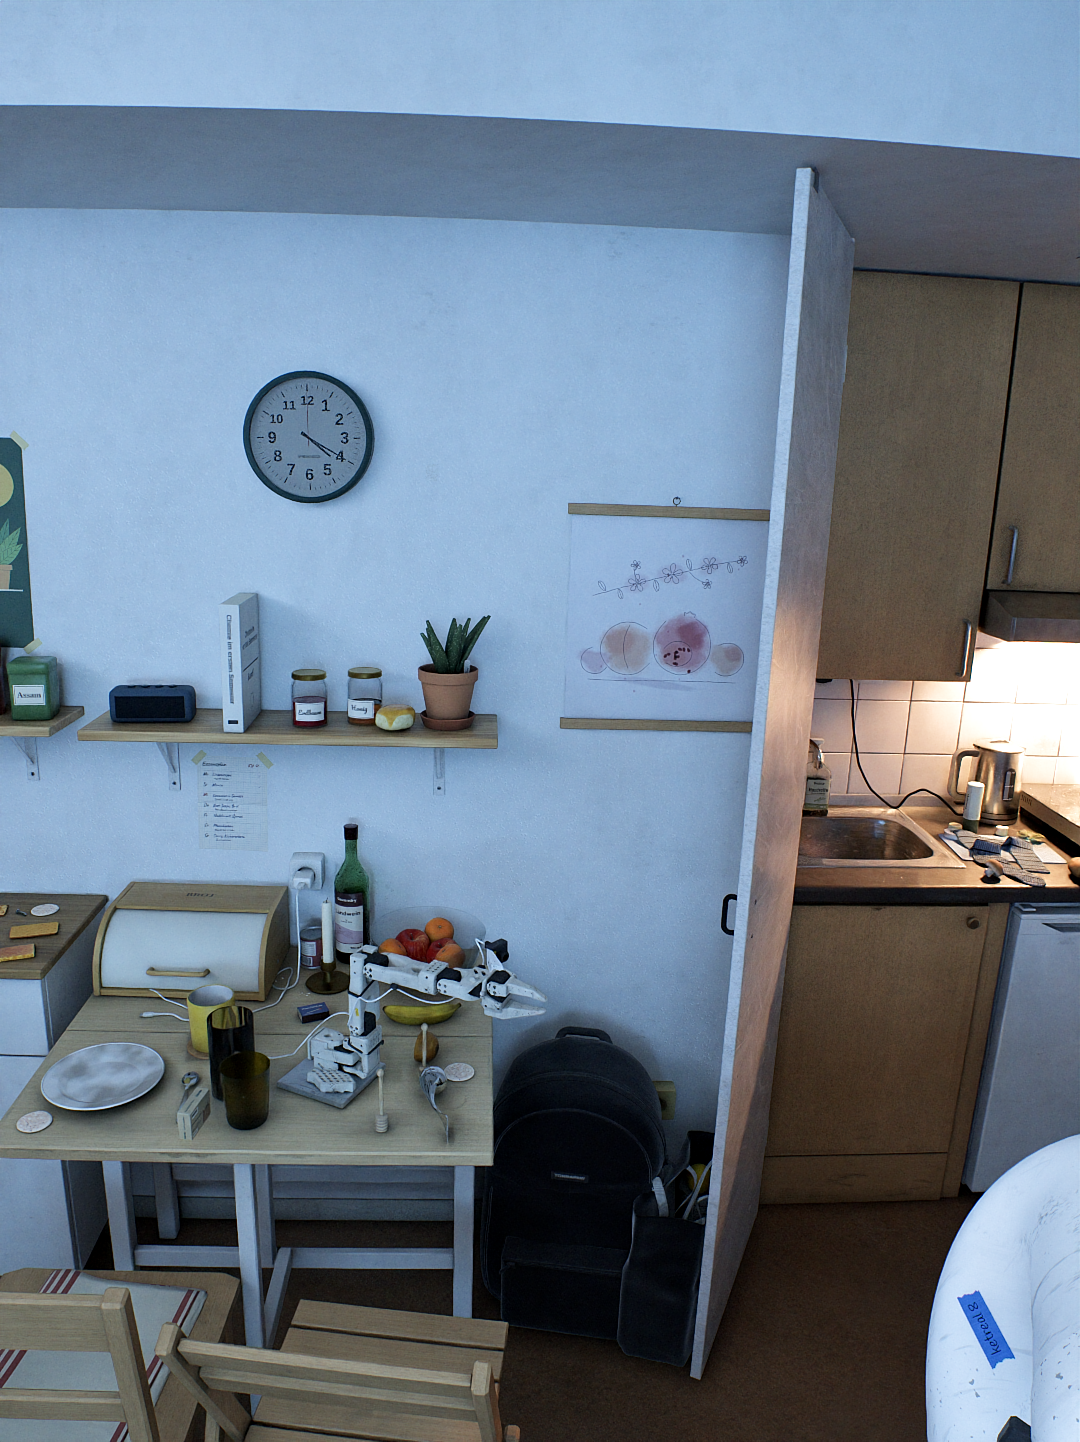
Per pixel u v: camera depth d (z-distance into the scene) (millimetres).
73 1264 2052
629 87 1328
